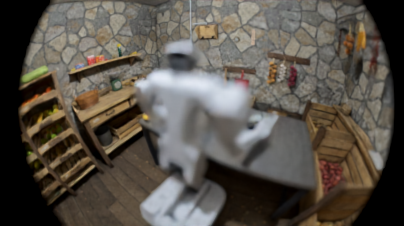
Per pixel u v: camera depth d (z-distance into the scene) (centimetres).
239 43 173.5
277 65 161.7
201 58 48.9
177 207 84.1
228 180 136.2
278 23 136.0
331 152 93.9
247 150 88.6
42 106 76.9
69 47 97.5
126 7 152.1
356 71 91.4
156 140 198.6
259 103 198.4
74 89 118.8
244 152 85.6
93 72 141.1
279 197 107.5
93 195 95.4
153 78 53.7
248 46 169.7
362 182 49.2
